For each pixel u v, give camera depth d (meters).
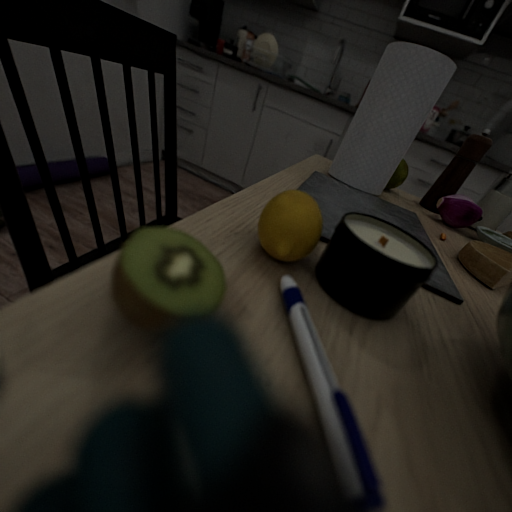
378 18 1.809
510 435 0.146
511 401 0.168
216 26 1.884
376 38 1.858
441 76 0.409
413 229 0.399
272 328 0.154
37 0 0.321
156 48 0.508
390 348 0.173
